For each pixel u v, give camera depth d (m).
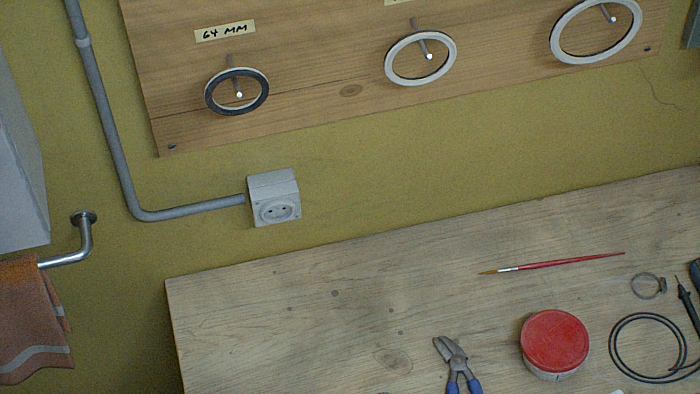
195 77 1.505
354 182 1.803
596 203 1.939
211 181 1.720
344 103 1.613
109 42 1.453
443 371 1.783
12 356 1.793
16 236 1.456
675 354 1.788
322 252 1.903
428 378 1.778
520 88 1.713
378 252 1.900
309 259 1.896
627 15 1.603
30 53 1.438
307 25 1.476
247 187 1.752
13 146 1.356
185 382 1.786
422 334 1.818
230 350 1.813
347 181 1.797
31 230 1.453
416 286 1.864
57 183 1.644
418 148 1.772
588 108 1.790
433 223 1.927
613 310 1.831
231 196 1.740
